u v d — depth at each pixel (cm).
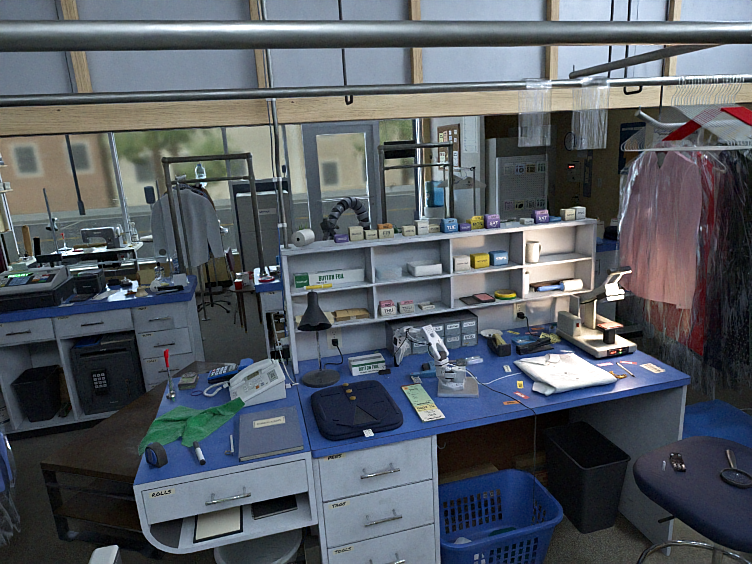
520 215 596.7
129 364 358.0
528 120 785.8
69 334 337.2
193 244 506.4
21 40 46.2
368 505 179.3
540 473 270.3
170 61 184.9
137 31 48.2
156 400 299.4
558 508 218.3
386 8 199.4
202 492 160.3
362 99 201.3
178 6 181.7
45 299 329.5
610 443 243.9
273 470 164.7
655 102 234.5
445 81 211.8
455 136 658.9
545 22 58.4
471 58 212.3
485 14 209.7
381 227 227.8
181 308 351.6
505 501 245.9
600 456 251.4
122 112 181.4
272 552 228.4
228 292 699.5
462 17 207.6
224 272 722.3
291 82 196.8
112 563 133.3
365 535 181.8
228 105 189.6
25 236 609.5
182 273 370.4
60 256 351.7
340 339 240.8
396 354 220.0
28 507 280.6
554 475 253.7
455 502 239.0
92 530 260.2
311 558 186.5
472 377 208.7
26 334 330.7
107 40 47.9
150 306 346.1
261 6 181.2
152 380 357.8
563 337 244.1
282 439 171.0
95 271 364.8
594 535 238.2
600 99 227.2
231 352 485.3
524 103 218.7
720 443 174.9
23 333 330.1
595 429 255.6
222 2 184.8
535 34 58.0
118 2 176.9
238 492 163.4
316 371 220.4
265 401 199.6
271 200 661.9
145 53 182.4
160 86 185.9
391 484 179.7
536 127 731.4
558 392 192.4
